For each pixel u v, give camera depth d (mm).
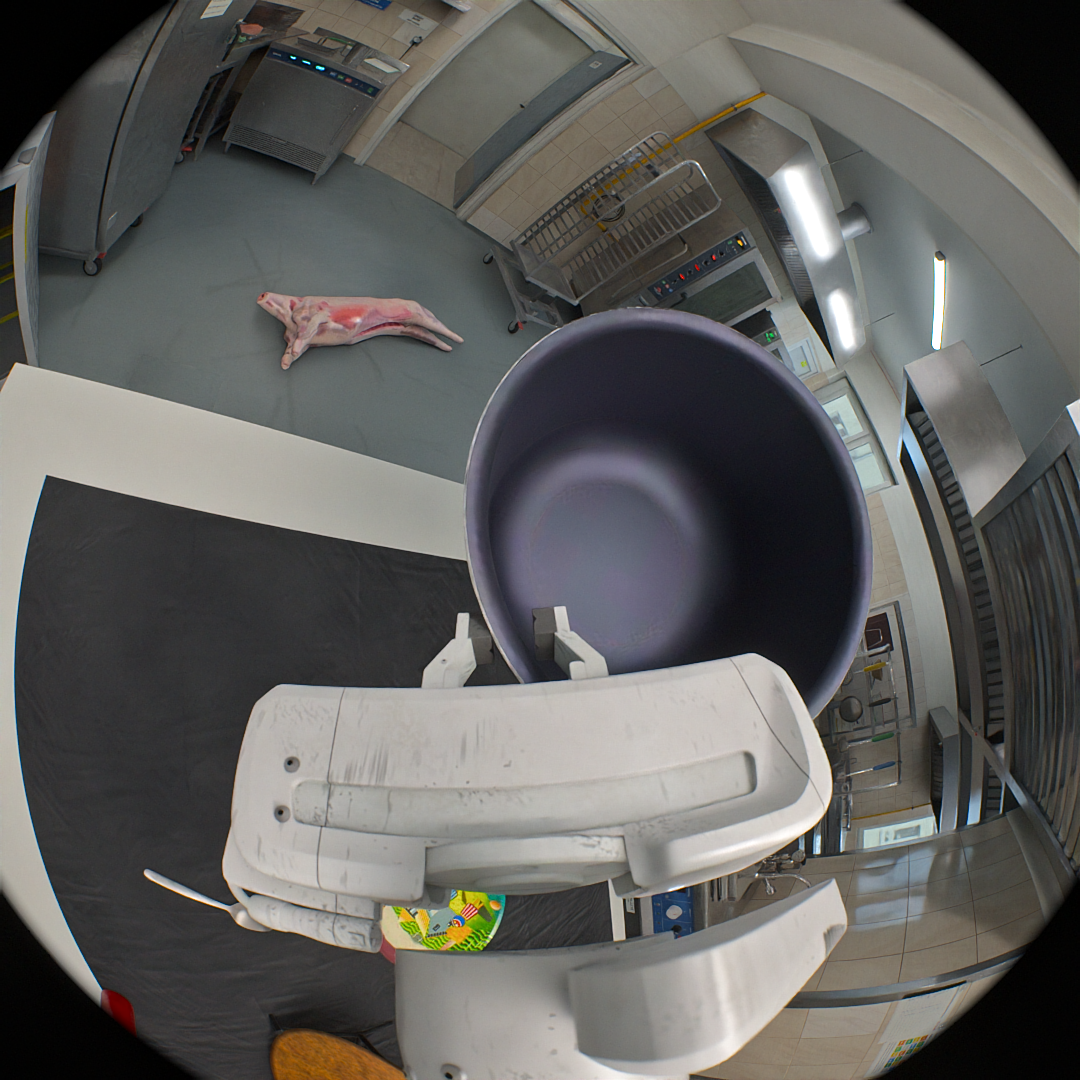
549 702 127
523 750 113
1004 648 892
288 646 499
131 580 355
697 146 2190
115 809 227
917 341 2676
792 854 1122
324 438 1490
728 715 117
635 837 87
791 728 106
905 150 752
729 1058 402
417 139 2934
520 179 2504
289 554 543
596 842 82
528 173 2455
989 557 1015
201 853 288
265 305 1296
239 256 1326
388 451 1704
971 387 1130
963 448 1181
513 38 2022
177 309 1074
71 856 134
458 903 493
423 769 107
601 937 651
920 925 428
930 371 1304
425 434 1888
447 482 818
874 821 3374
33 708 185
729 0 772
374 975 341
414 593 683
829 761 3709
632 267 2990
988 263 904
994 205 445
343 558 608
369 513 668
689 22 1074
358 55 987
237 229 1327
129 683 314
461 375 2212
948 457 1254
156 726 322
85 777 213
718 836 77
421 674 639
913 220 1440
